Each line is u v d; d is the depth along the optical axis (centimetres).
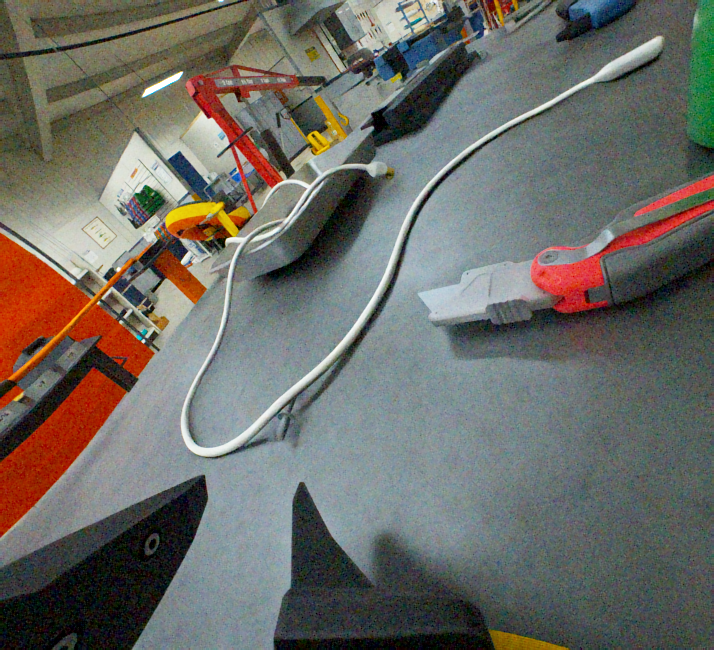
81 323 219.2
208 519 16.3
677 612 6.4
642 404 9.5
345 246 30.1
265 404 20.7
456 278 18.9
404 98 46.6
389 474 13.0
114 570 6.8
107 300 419.8
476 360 14.5
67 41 518.8
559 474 9.6
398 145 44.5
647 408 9.3
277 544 13.2
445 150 33.8
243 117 795.0
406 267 22.4
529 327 14.1
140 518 7.6
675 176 14.7
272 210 43.2
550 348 12.8
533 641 6.5
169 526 8.6
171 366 35.4
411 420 14.2
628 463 8.7
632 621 6.6
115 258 734.9
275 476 16.1
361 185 40.2
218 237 551.3
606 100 23.6
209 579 13.6
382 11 1184.9
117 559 6.8
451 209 24.5
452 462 11.9
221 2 734.1
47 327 202.8
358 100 501.3
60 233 648.3
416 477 12.3
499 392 12.8
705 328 9.7
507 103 34.7
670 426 8.6
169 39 700.3
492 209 21.6
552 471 9.8
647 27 29.0
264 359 24.5
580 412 10.5
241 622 11.4
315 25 492.8
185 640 12.1
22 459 189.9
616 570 7.3
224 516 15.9
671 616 6.4
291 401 18.6
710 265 10.9
